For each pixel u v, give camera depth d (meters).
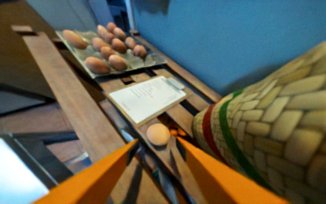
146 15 0.283
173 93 0.219
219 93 0.272
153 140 0.110
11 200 0.115
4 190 0.118
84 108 0.153
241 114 0.057
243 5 0.133
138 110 0.171
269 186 0.051
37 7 0.550
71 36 0.186
